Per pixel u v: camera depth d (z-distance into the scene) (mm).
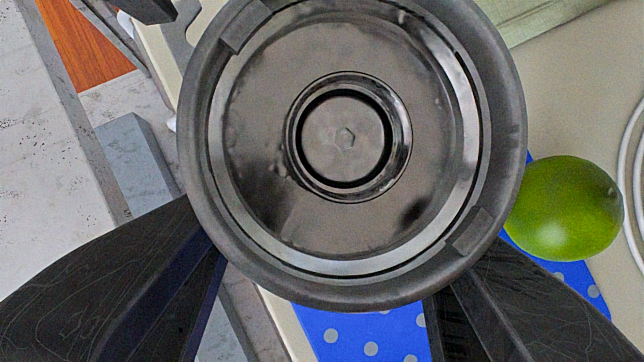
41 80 339
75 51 1183
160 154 1012
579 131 330
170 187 957
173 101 299
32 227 328
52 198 332
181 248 82
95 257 76
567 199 247
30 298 65
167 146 1039
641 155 328
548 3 331
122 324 64
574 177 250
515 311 71
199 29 306
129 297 67
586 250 253
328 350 292
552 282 79
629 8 345
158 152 1001
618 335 67
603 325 69
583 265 318
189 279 104
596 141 330
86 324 61
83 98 1028
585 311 72
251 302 1025
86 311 64
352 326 296
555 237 253
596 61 337
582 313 72
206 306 104
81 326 61
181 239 85
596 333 67
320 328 293
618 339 66
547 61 332
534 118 327
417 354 299
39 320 61
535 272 82
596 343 65
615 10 343
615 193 250
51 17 1185
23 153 333
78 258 75
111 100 1035
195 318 98
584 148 329
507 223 282
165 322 98
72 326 61
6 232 326
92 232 332
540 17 329
